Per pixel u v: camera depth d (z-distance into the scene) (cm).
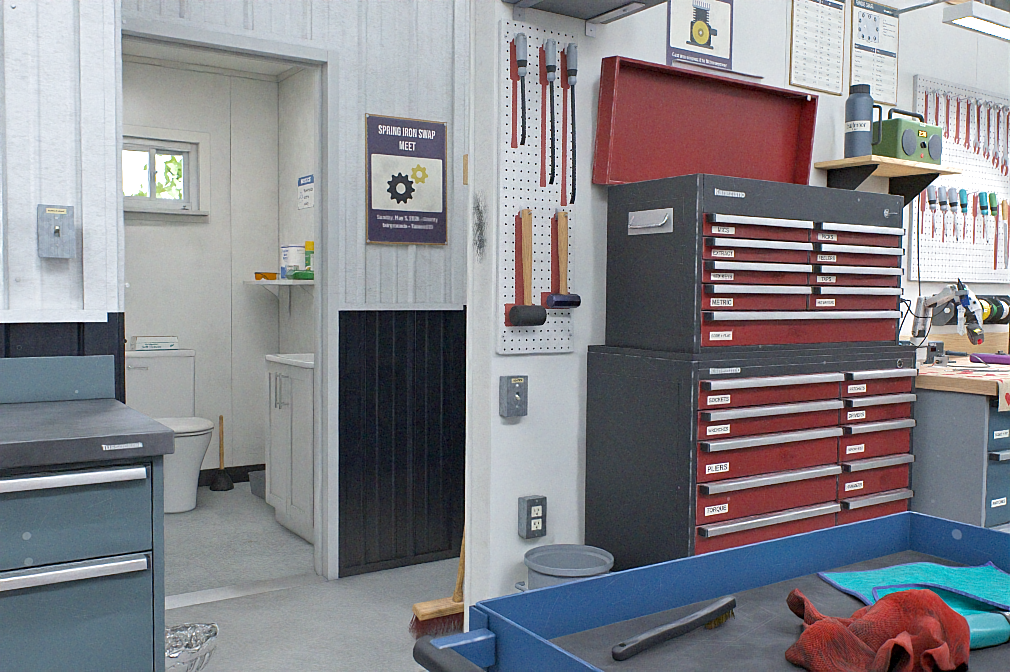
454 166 387.9
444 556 394.6
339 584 359.7
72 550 160.8
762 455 253.0
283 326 550.9
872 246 293.2
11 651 156.3
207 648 260.2
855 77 343.7
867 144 323.9
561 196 268.7
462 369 395.0
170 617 321.7
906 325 370.3
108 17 209.5
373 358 373.7
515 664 81.2
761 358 250.9
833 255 271.2
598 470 269.3
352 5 361.1
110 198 211.7
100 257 211.3
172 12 323.9
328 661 284.9
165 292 519.4
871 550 121.0
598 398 268.6
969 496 287.6
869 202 279.6
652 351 249.1
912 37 363.0
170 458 462.1
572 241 271.8
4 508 154.6
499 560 265.3
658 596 99.9
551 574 244.1
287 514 428.3
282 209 548.2
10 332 203.6
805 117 318.6
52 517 158.8
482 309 266.4
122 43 479.0
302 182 519.6
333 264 358.7
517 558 268.8
